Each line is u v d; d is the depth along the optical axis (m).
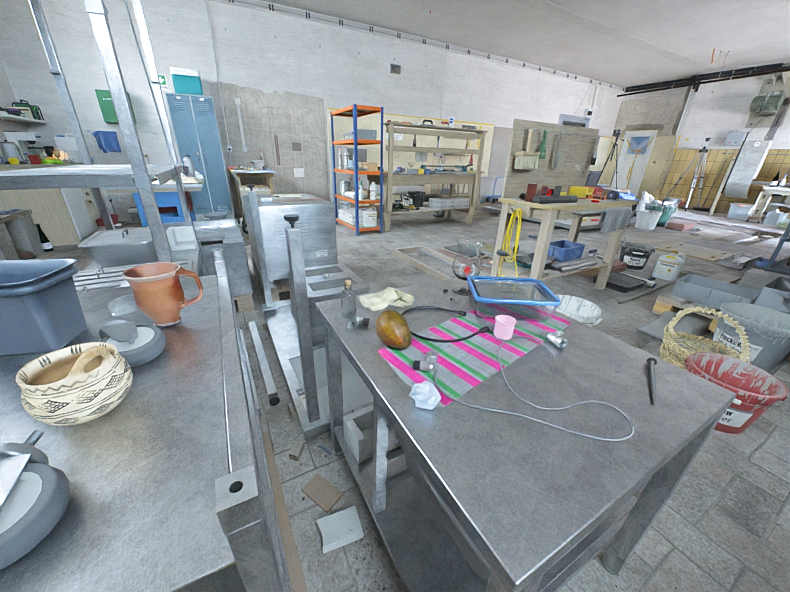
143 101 4.500
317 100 5.577
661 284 2.844
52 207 3.411
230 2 4.498
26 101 3.856
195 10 4.395
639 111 9.154
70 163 3.722
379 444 0.704
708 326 2.046
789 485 1.049
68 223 3.525
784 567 0.827
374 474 0.753
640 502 0.717
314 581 0.790
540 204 1.993
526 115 7.955
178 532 0.281
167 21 4.303
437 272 2.818
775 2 4.189
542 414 0.521
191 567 0.257
